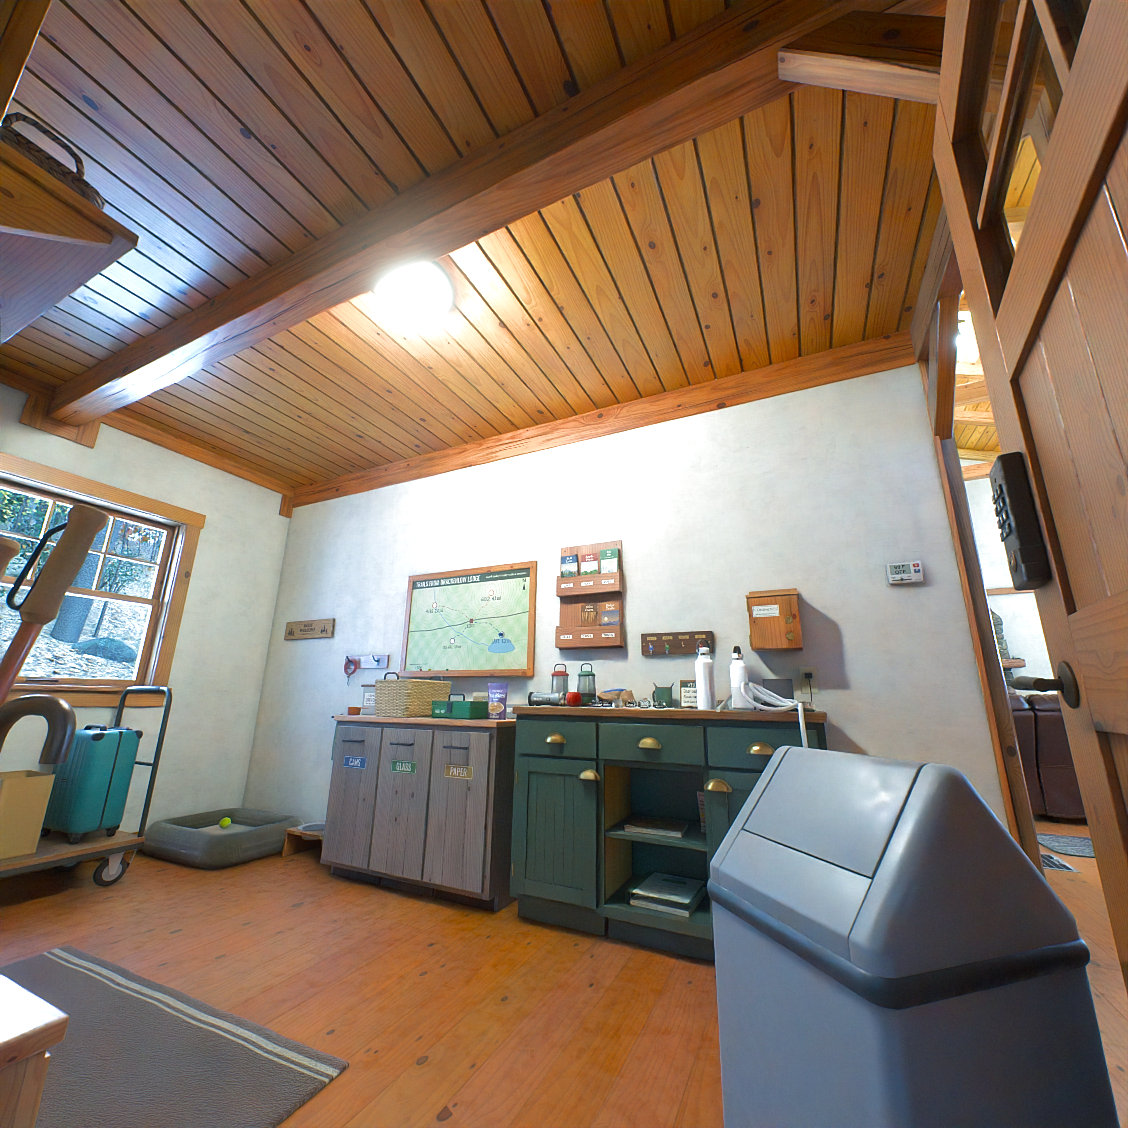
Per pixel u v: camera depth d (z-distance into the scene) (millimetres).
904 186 1692
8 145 847
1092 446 560
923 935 584
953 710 1937
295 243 1937
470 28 1309
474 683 2946
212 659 3496
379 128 1542
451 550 3272
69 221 839
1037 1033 602
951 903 607
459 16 1286
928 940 584
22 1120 693
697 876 2171
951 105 853
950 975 577
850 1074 579
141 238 1925
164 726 2695
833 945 616
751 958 749
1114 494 528
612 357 2555
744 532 2456
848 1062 583
